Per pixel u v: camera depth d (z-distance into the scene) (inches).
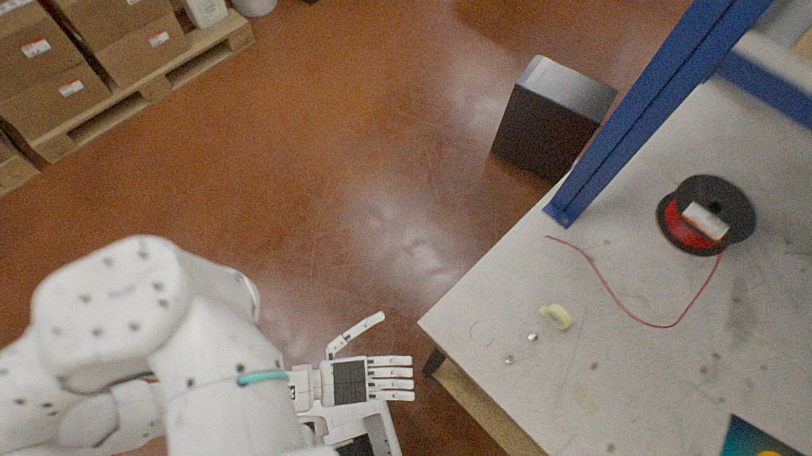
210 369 13.62
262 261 74.11
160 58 83.35
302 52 94.79
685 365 35.59
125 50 77.49
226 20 90.46
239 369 13.88
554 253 39.56
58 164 81.38
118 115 85.43
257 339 15.21
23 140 83.48
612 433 33.32
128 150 83.04
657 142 45.12
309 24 98.49
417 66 93.80
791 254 40.04
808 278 39.07
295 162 82.72
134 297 14.19
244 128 85.83
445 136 86.08
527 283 38.29
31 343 15.74
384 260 74.68
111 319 14.12
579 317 37.10
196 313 14.50
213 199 78.97
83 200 78.30
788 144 45.38
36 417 16.21
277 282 72.60
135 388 23.61
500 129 77.76
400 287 72.70
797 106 22.10
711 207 39.37
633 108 28.55
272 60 93.61
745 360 35.87
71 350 14.10
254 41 95.01
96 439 21.11
